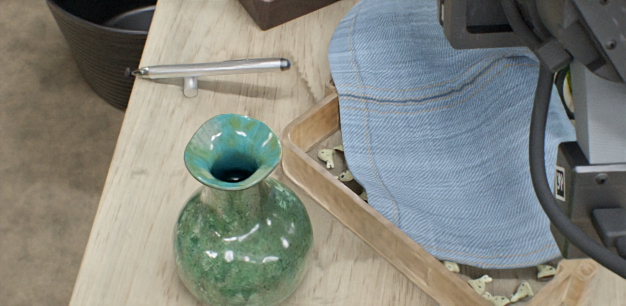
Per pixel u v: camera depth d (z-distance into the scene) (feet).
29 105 5.952
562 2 1.287
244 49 2.572
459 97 2.308
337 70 2.379
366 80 2.364
